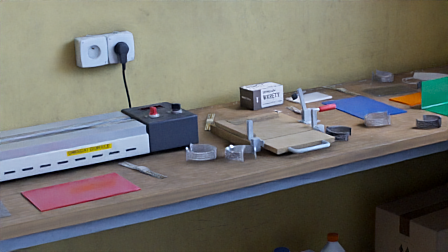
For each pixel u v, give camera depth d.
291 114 2.574
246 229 2.909
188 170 2.106
